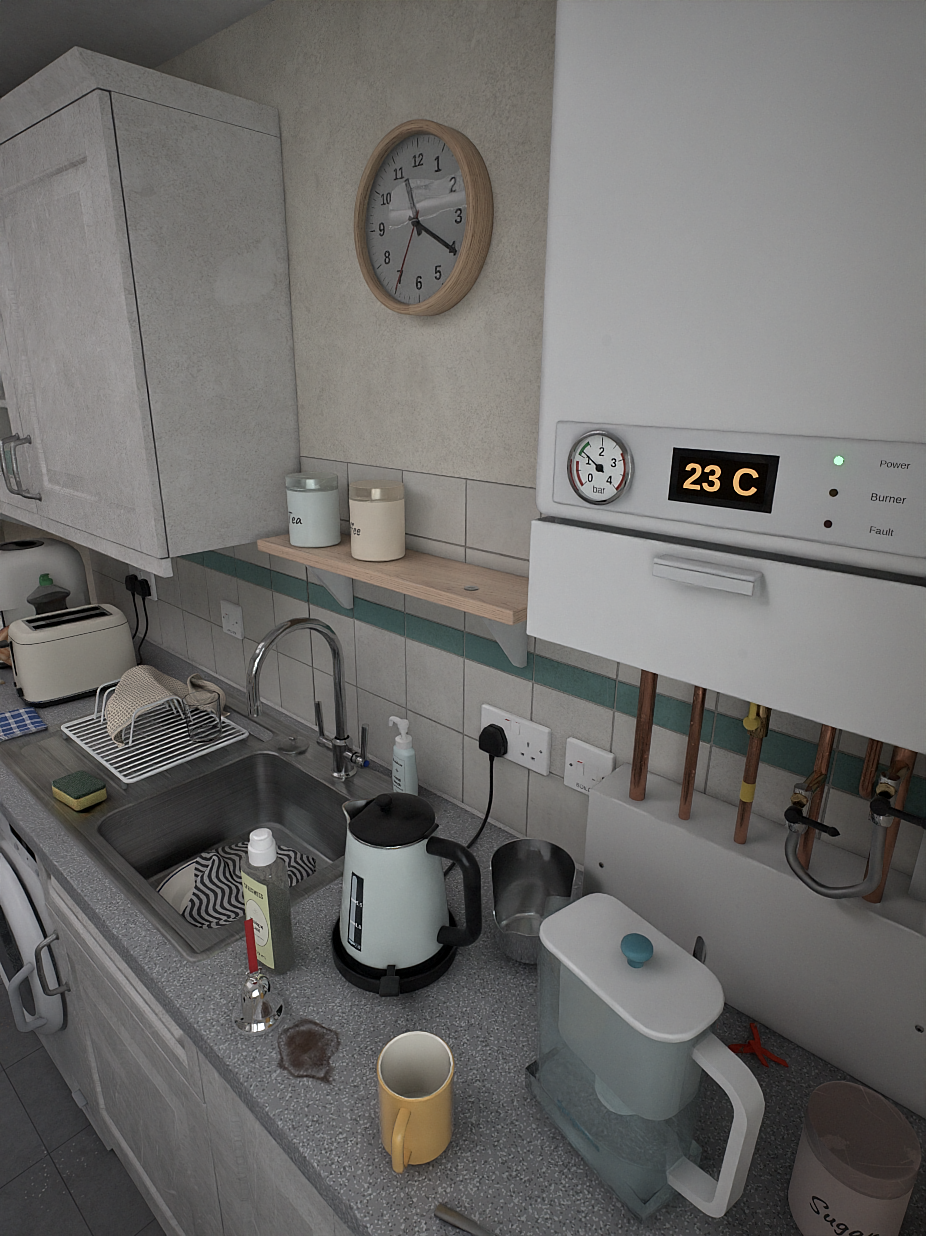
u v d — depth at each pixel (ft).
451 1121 2.504
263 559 5.386
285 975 3.220
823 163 1.637
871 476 1.708
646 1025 2.064
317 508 4.191
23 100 3.916
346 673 5.007
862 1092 2.289
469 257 3.371
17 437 5.348
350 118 3.821
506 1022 2.997
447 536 4.029
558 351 2.214
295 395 4.670
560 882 3.431
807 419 1.785
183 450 4.195
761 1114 2.016
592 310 2.105
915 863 2.751
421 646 4.400
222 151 3.977
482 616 3.312
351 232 4.012
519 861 3.486
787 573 1.902
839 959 2.696
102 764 4.941
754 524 1.921
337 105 3.861
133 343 3.861
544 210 3.185
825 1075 2.784
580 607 2.381
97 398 4.298
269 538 4.496
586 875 3.466
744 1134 1.984
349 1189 2.382
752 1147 2.063
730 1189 2.067
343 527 4.644
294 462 4.779
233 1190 3.277
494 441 3.678
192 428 4.206
